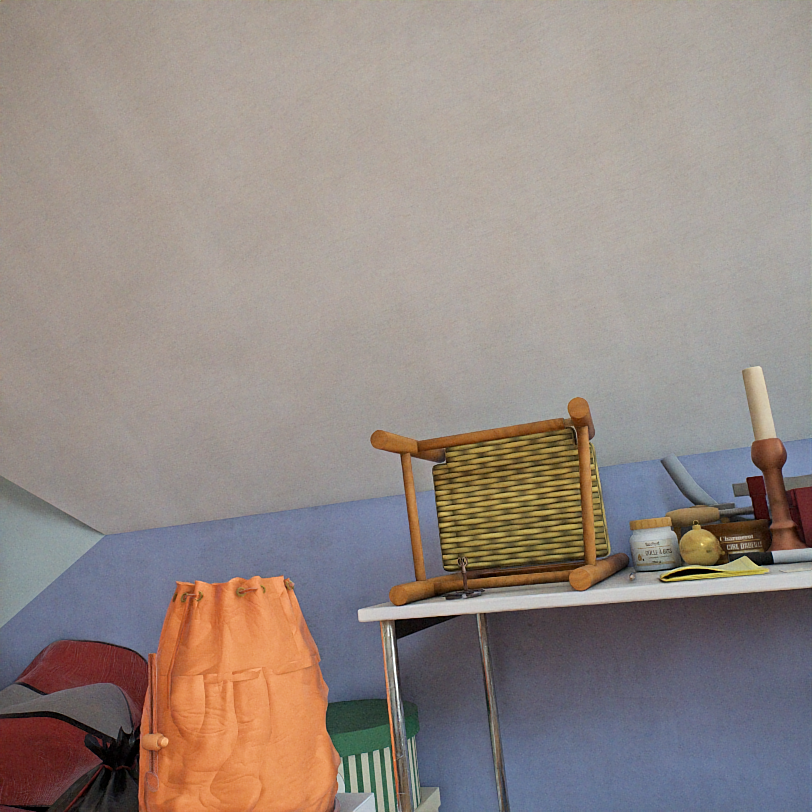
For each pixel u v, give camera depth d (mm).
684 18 1042
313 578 1729
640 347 1354
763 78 1067
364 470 1658
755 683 1374
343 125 1218
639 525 1237
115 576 1934
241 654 1073
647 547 1219
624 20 1057
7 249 1486
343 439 1616
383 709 1493
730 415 1402
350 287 1392
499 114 1163
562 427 1120
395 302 1393
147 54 1209
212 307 1476
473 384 1469
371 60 1151
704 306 1285
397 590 1047
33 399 1719
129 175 1341
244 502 1791
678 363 1359
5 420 1778
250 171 1294
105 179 1355
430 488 1653
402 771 1033
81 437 1764
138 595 1899
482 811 1518
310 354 1499
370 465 1645
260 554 1788
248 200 1327
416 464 1619
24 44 1237
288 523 1773
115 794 1329
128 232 1411
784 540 1097
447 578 1220
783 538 1099
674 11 1039
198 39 1180
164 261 1434
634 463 1507
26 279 1521
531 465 1243
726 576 918
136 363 1598
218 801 1001
